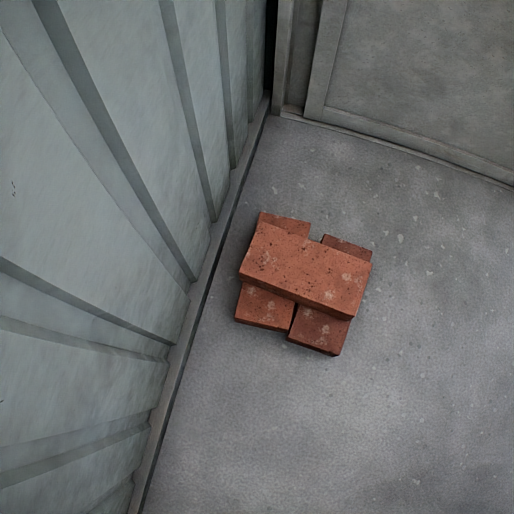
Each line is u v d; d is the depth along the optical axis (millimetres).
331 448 690
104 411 400
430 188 860
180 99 416
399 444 689
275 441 695
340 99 817
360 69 712
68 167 231
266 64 799
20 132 174
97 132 270
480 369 732
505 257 810
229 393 724
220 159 650
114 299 367
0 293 204
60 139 212
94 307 328
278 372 737
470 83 635
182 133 459
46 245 229
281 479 671
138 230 411
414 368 737
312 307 705
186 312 716
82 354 319
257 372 737
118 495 529
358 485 664
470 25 514
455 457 674
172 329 640
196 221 610
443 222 834
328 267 676
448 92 681
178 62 361
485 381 723
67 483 321
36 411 250
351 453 686
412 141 855
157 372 607
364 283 668
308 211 839
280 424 706
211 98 494
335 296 661
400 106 773
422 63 639
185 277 682
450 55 594
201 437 696
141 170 350
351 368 739
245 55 596
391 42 620
